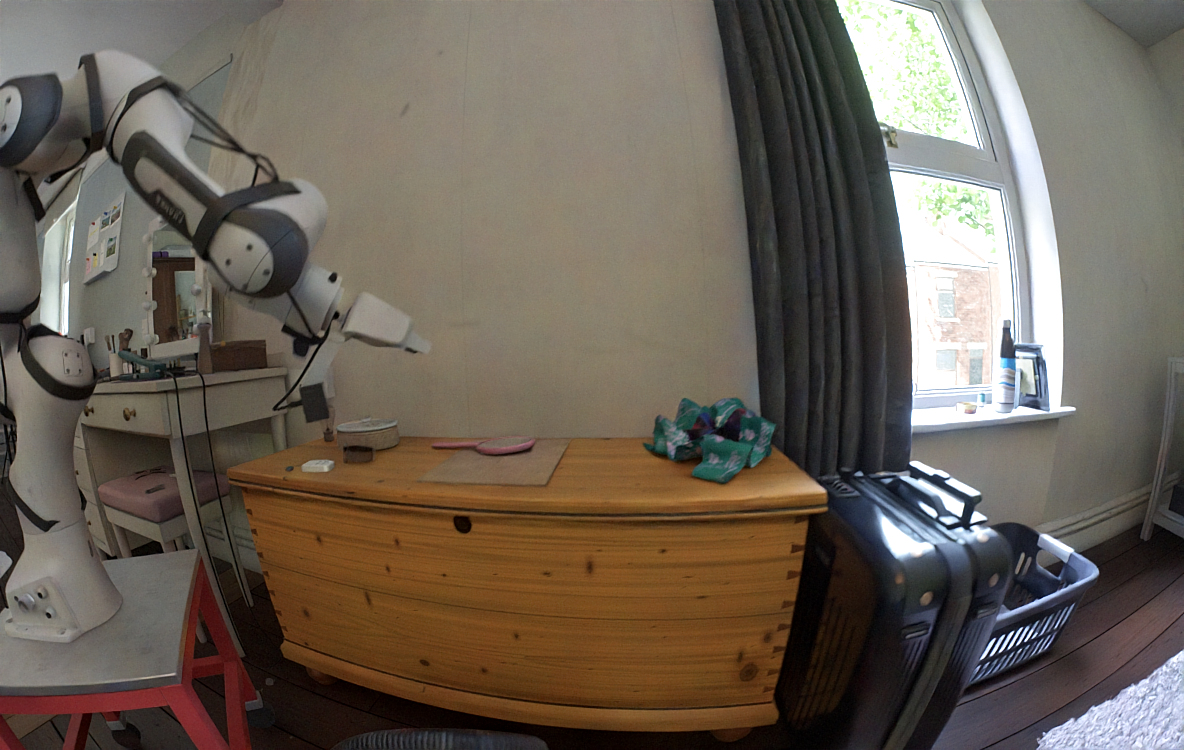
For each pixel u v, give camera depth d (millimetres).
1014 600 673
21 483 213
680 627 575
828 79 693
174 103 260
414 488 610
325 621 685
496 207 959
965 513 413
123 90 208
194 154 1111
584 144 914
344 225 1024
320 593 677
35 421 230
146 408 665
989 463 820
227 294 411
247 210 308
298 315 456
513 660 624
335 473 676
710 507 534
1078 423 741
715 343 916
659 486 594
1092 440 729
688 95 864
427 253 994
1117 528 686
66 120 177
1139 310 631
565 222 939
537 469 691
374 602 655
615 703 606
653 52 863
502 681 633
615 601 585
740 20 743
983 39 720
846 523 486
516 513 575
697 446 662
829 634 458
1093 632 423
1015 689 437
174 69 1121
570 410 978
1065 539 750
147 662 251
